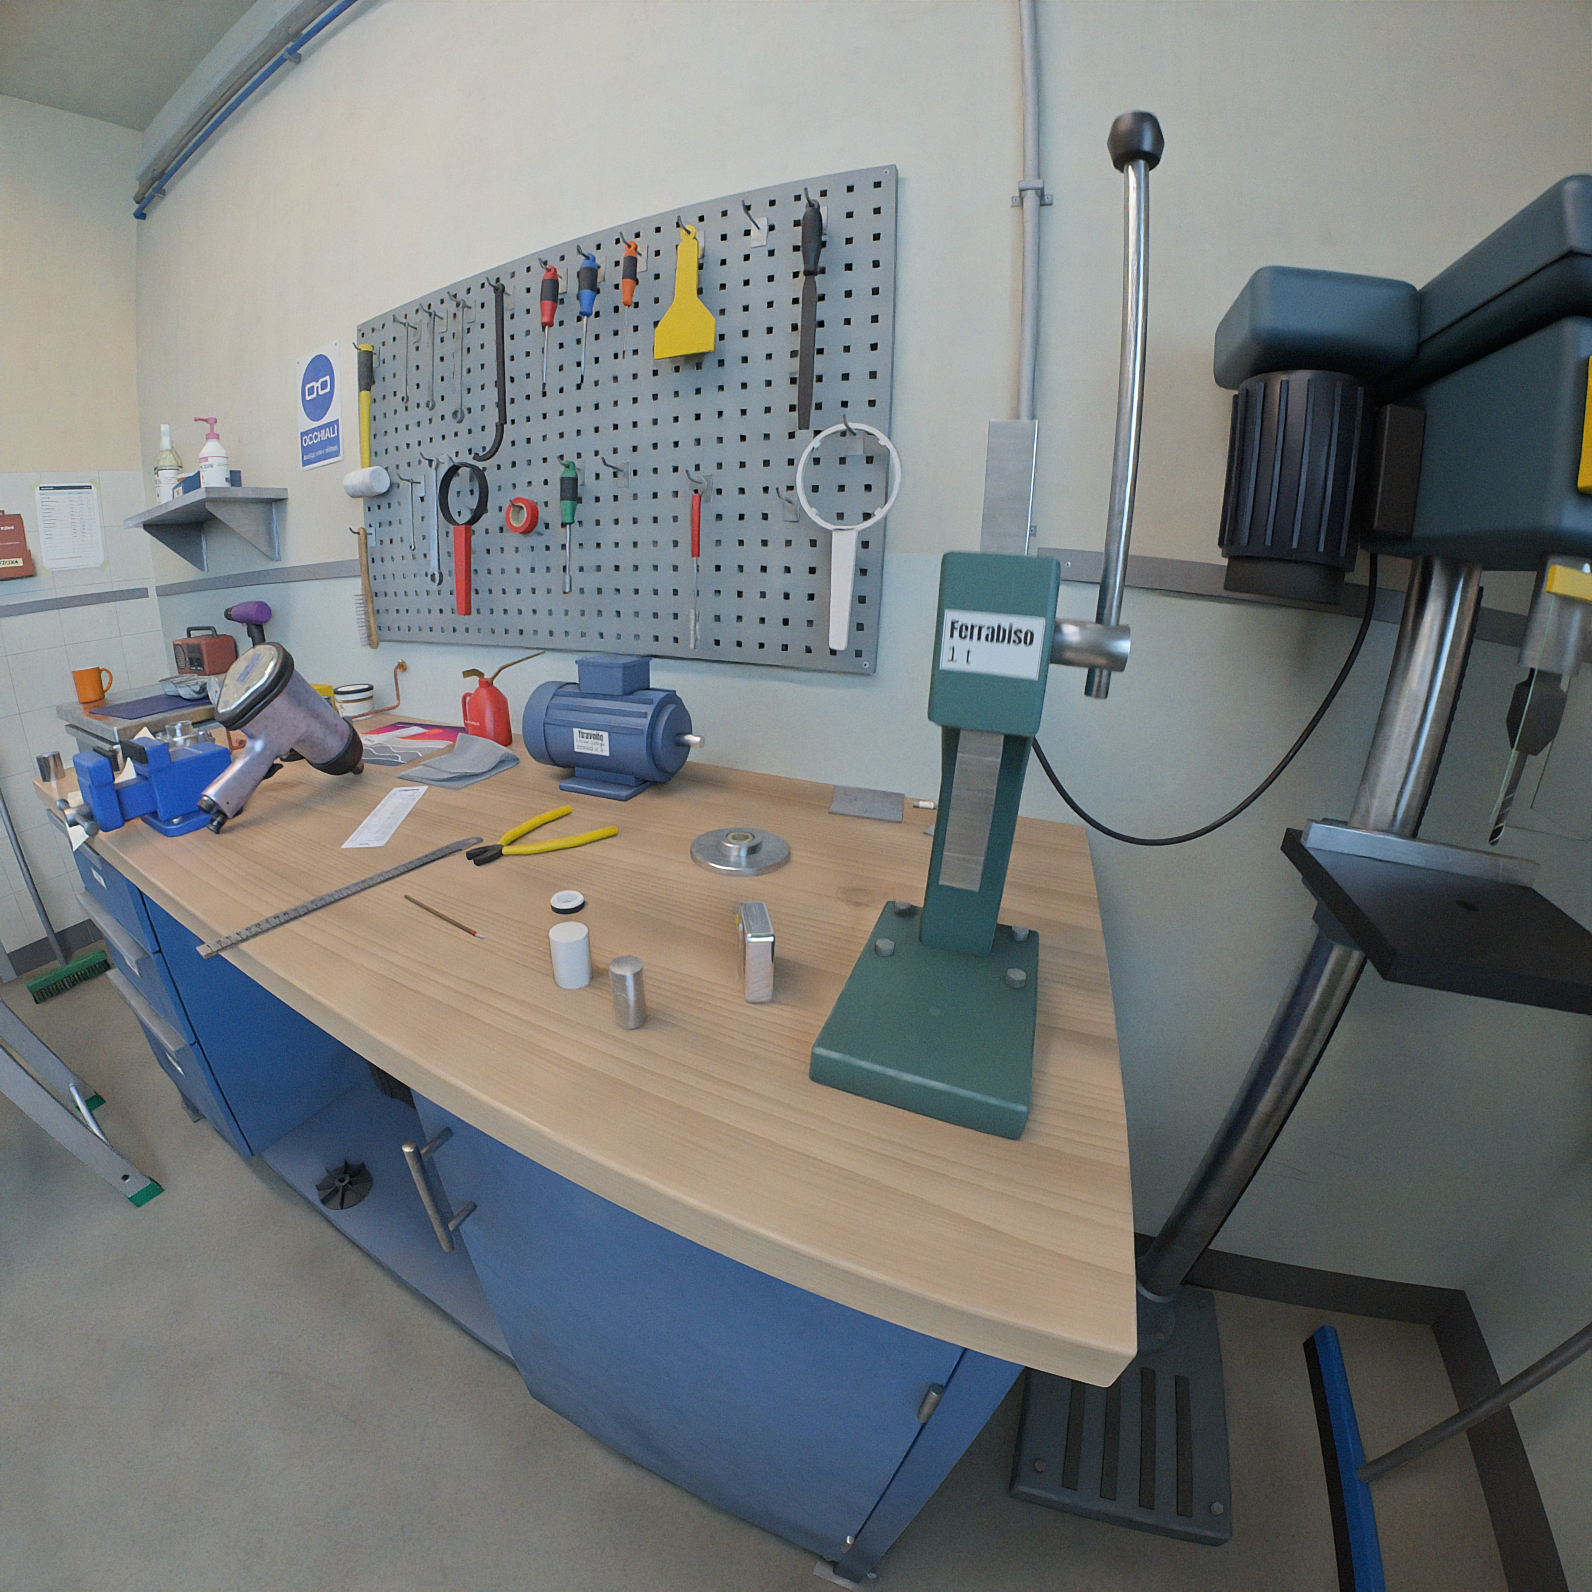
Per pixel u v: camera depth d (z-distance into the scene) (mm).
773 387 811
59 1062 1116
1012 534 302
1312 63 402
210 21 975
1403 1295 752
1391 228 440
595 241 842
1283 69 421
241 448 1424
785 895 639
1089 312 631
